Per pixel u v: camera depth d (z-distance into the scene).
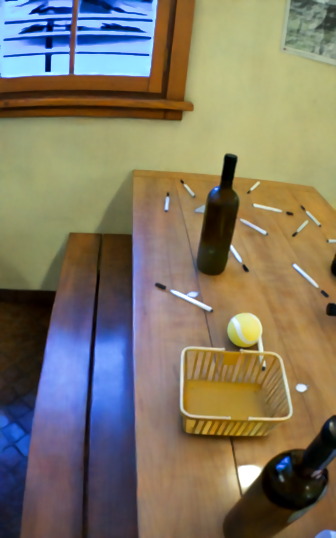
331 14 1.129
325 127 1.435
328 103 1.370
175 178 1.426
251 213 1.241
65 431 0.863
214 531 0.439
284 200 1.365
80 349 1.091
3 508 1.022
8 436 1.267
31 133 1.391
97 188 1.558
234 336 0.719
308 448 0.296
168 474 0.515
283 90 1.341
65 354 1.069
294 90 1.340
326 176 1.573
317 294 0.911
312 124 1.428
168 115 1.365
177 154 1.492
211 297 0.868
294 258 1.038
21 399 1.417
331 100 1.362
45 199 1.568
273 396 0.650
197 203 1.260
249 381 0.656
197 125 1.423
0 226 1.624
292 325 0.811
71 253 1.484
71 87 1.266
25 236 1.665
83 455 0.815
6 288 1.830
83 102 1.261
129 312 1.241
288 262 1.018
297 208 1.321
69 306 1.236
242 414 0.612
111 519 0.687
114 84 1.273
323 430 0.274
